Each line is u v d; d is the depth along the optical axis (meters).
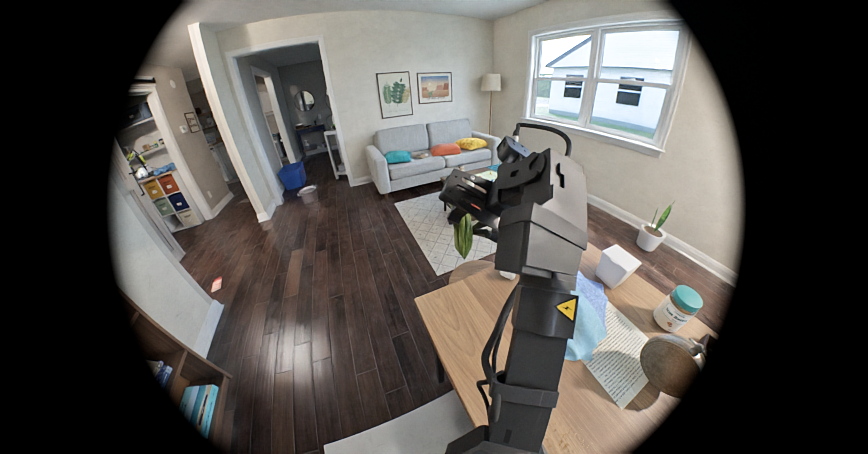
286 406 0.798
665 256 1.402
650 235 1.425
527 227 0.138
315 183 3.468
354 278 1.594
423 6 2.199
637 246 1.571
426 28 2.510
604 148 1.962
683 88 1.097
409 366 1.012
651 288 0.481
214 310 1.210
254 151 2.389
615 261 0.485
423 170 2.616
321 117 5.139
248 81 2.477
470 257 1.710
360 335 1.180
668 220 1.483
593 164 2.140
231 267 1.715
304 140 5.084
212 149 3.774
